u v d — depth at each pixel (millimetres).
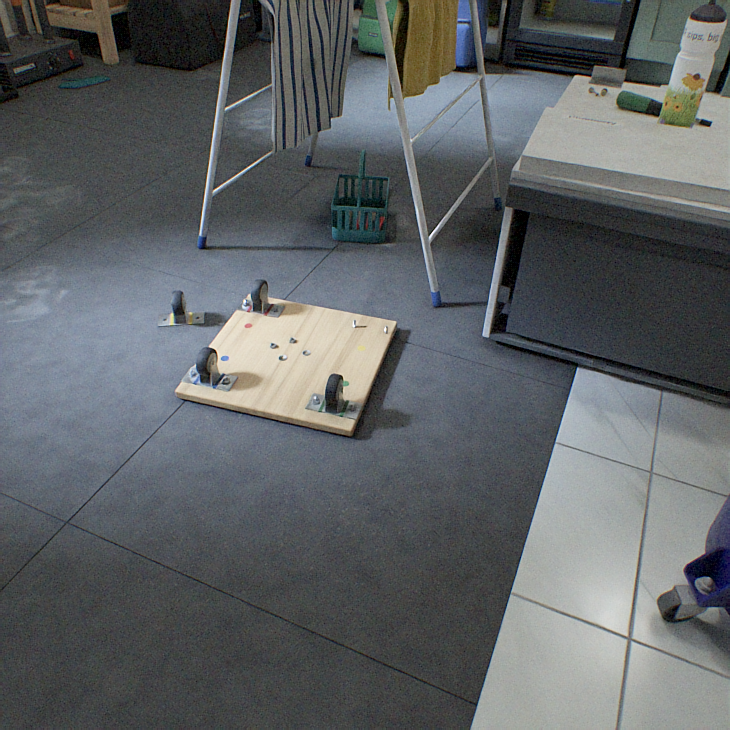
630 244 1065
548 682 791
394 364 1246
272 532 944
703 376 1150
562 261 1133
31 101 2302
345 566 905
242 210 1715
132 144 2032
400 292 1438
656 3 2480
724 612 869
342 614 850
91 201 1727
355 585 883
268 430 1101
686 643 834
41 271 1458
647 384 1225
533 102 2468
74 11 2615
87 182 1814
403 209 1749
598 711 766
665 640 837
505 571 907
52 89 2408
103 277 1447
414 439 1096
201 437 1084
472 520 972
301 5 1353
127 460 1041
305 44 1410
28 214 1660
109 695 763
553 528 965
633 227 1021
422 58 1275
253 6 3147
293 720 748
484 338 1319
